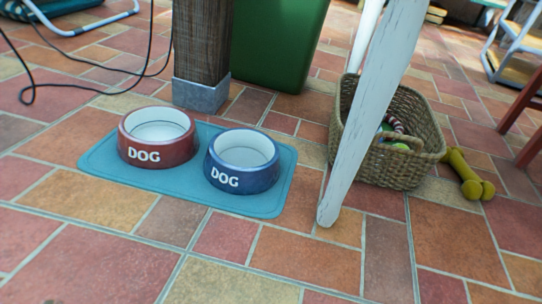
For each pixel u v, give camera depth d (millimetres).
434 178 951
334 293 596
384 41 457
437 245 743
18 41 1041
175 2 787
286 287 582
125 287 522
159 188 693
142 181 698
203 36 825
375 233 731
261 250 631
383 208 802
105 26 1272
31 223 574
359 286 616
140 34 1287
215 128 907
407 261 688
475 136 1226
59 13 1230
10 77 889
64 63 1000
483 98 1568
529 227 868
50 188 638
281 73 1116
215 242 623
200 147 828
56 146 727
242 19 1021
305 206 750
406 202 842
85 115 831
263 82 1151
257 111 1028
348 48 1714
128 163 728
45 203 610
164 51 1216
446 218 824
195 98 932
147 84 1011
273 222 693
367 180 866
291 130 985
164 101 962
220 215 676
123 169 714
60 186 646
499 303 656
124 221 615
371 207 796
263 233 664
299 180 816
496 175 1039
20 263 520
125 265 550
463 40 2456
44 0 1189
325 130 1027
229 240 633
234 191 723
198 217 660
